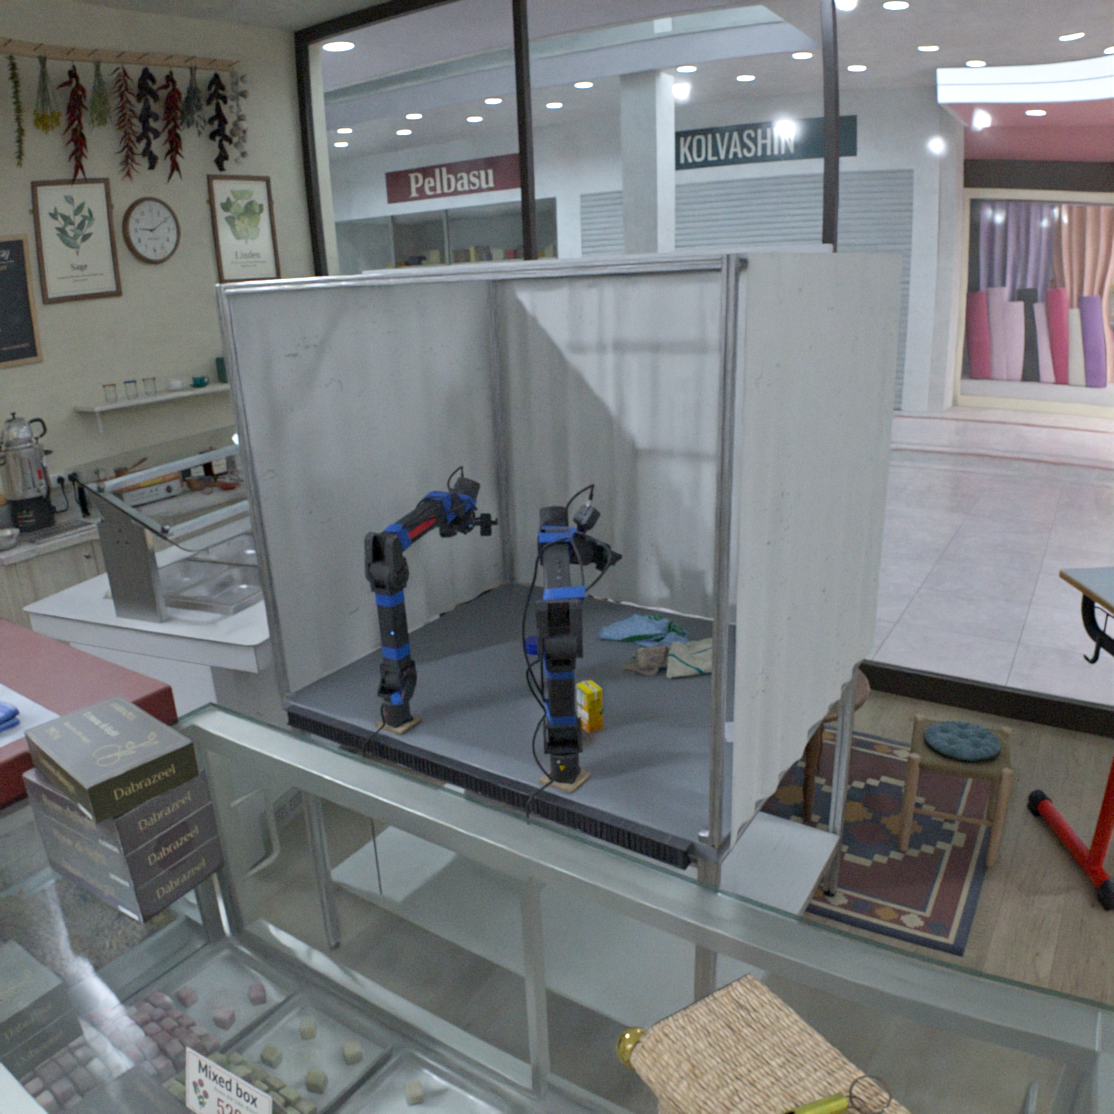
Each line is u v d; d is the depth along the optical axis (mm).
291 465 2150
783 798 3083
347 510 2348
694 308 2346
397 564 1916
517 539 2935
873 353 1907
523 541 2934
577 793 1753
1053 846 2709
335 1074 1109
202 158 4268
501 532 2946
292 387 2128
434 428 2584
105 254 3925
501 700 2154
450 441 2663
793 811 3006
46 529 3544
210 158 4306
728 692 2141
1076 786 3016
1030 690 3492
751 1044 498
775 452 1475
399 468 2494
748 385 1302
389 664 2011
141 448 4261
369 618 2469
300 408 2157
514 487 2877
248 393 2021
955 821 2892
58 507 3927
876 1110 442
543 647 1579
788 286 1395
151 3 3681
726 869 2387
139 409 4220
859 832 2874
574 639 1569
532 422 2757
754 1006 526
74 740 855
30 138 3489
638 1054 515
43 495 3499
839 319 1672
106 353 4028
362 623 2456
